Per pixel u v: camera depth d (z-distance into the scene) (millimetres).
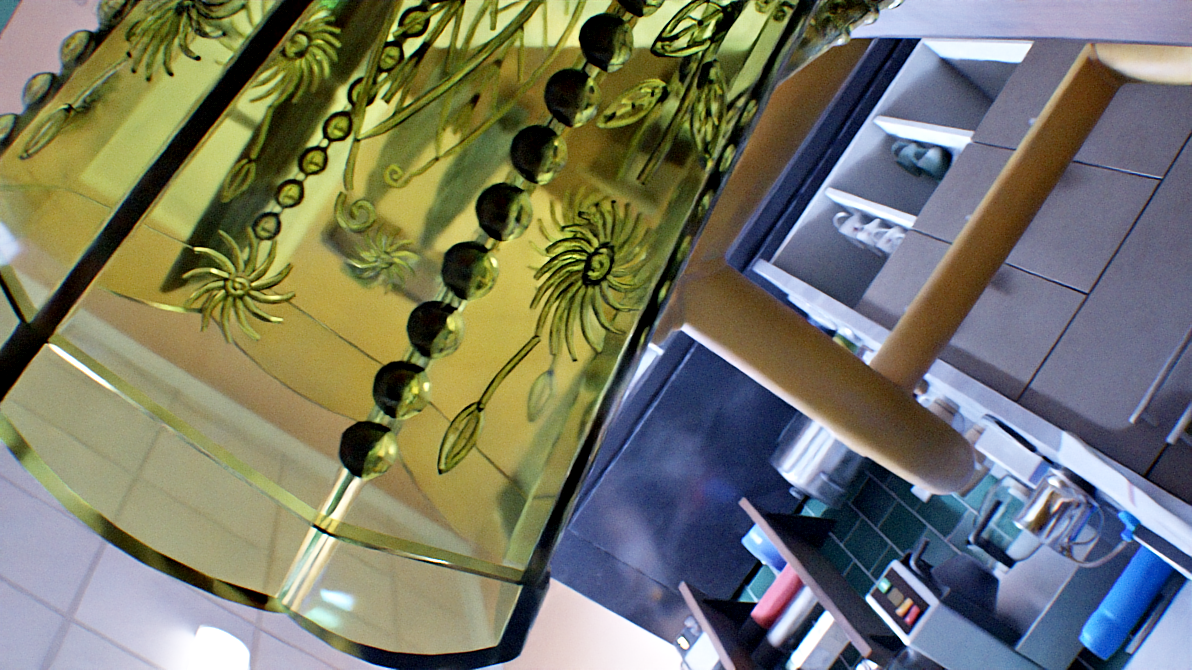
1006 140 2548
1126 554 2260
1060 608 2257
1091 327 1953
